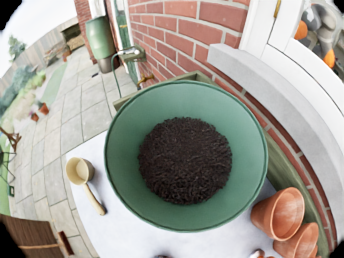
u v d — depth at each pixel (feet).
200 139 1.020
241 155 0.827
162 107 1.040
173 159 0.940
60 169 3.311
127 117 0.826
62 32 8.458
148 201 0.617
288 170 0.672
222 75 1.066
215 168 0.887
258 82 0.627
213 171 0.936
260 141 0.688
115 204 0.803
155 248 0.617
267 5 0.383
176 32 1.264
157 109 1.026
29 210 1.671
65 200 2.681
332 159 0.269
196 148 1.004
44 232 1.254
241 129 0.863
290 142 0.683
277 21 0.416
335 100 0.293
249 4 0.452
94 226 0.653
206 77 1.190
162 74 2.327
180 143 1.025
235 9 0.536
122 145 0.776
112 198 0.829
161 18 1.318
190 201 0.746
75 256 1.422
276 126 0.771
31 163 3.083
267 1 0.356
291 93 0.518
